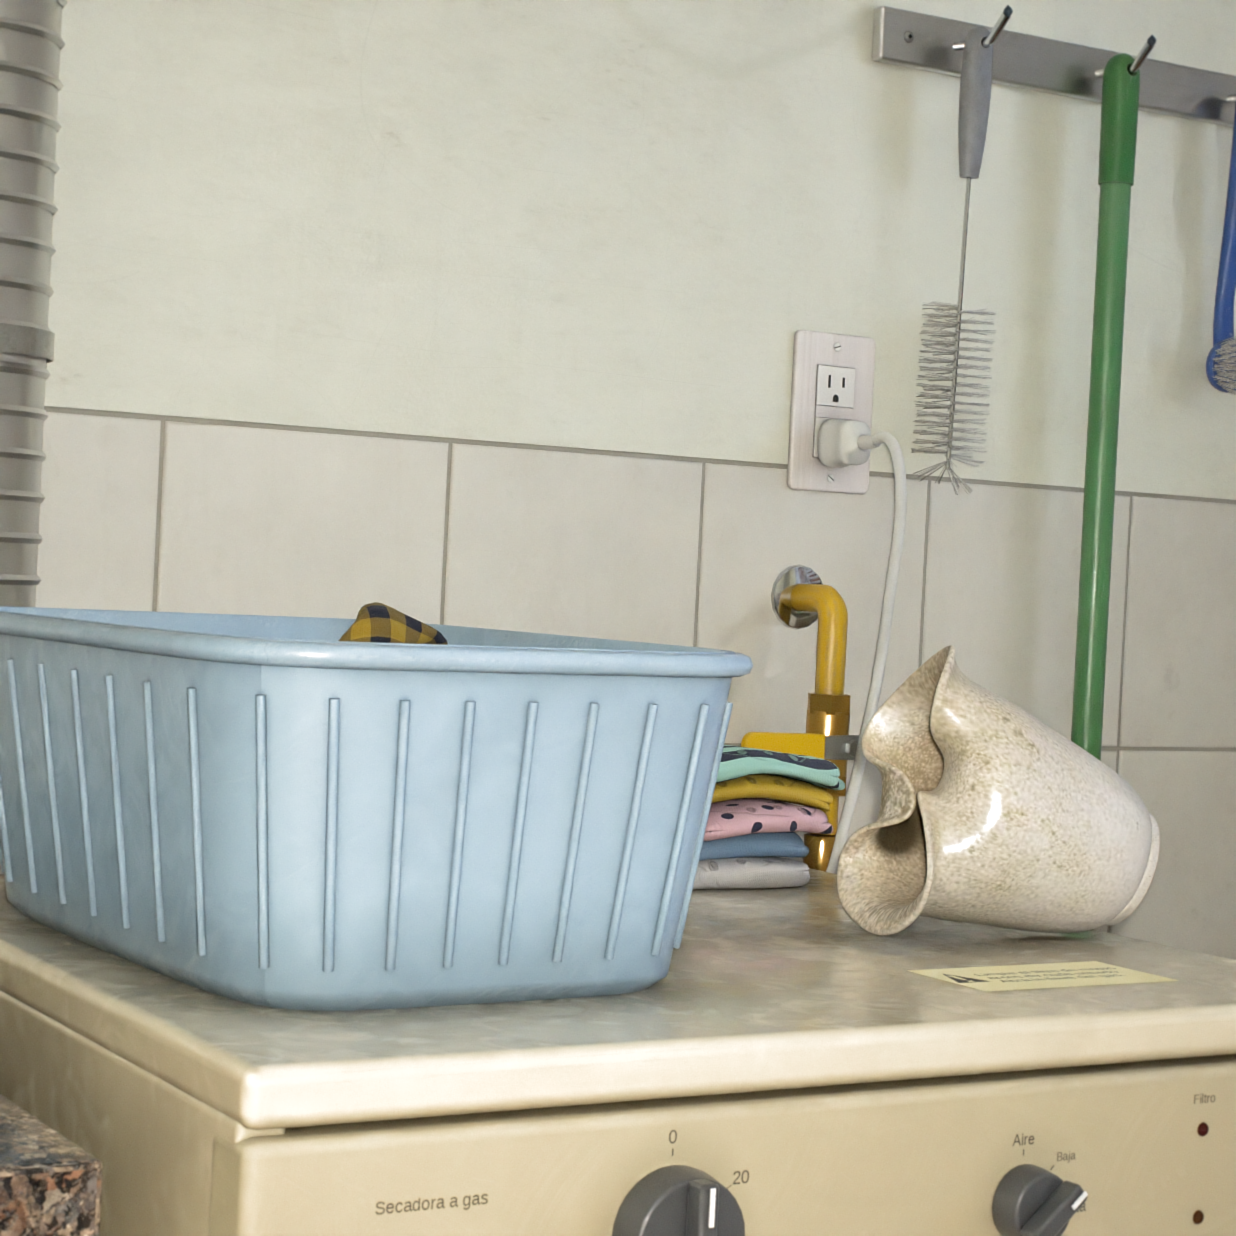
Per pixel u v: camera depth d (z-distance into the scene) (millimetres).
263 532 1604
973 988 1155
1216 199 2018
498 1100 946
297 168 1606
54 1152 921
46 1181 902
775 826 1475
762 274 1794
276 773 992
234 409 1591
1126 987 1181
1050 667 1948
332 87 1617
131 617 1331
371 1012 1018
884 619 1746
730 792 1484
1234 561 2044
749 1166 1001
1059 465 1944
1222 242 1993
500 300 1686
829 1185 1022
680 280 1759
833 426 1806
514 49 1684
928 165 1867
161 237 1561
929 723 1376
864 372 1837
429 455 1663
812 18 1808
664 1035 998
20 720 1189
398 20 1639
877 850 1368
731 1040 1003
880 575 1860
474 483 1681
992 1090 1066
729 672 1082
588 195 1718
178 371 1570
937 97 1869
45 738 1156
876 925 1315
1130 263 1973
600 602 1736
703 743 1090
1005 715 1301
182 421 1575
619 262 1733
